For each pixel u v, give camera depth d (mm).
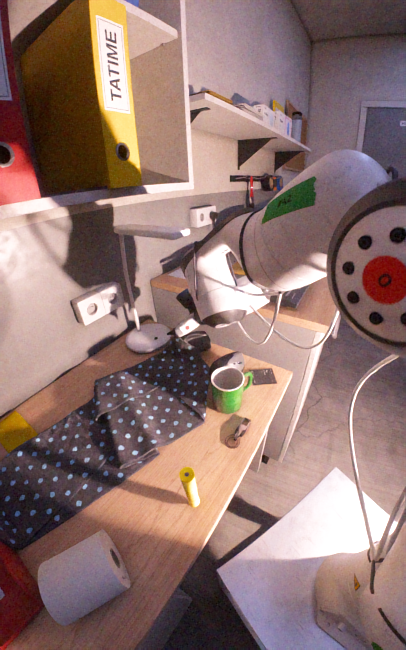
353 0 1157
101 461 460
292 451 1172
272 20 1146
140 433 514
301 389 777
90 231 669
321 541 415
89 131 347
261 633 286
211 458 479
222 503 399
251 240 267
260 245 252
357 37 1614
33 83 362
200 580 709
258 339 778
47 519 350
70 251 632
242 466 461
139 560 315
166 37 400
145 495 411
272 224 229
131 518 373
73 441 498
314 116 2194
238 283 526
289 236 216
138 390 636
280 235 223
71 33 269
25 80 370
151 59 459
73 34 268
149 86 497
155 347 791
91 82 298
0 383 538
